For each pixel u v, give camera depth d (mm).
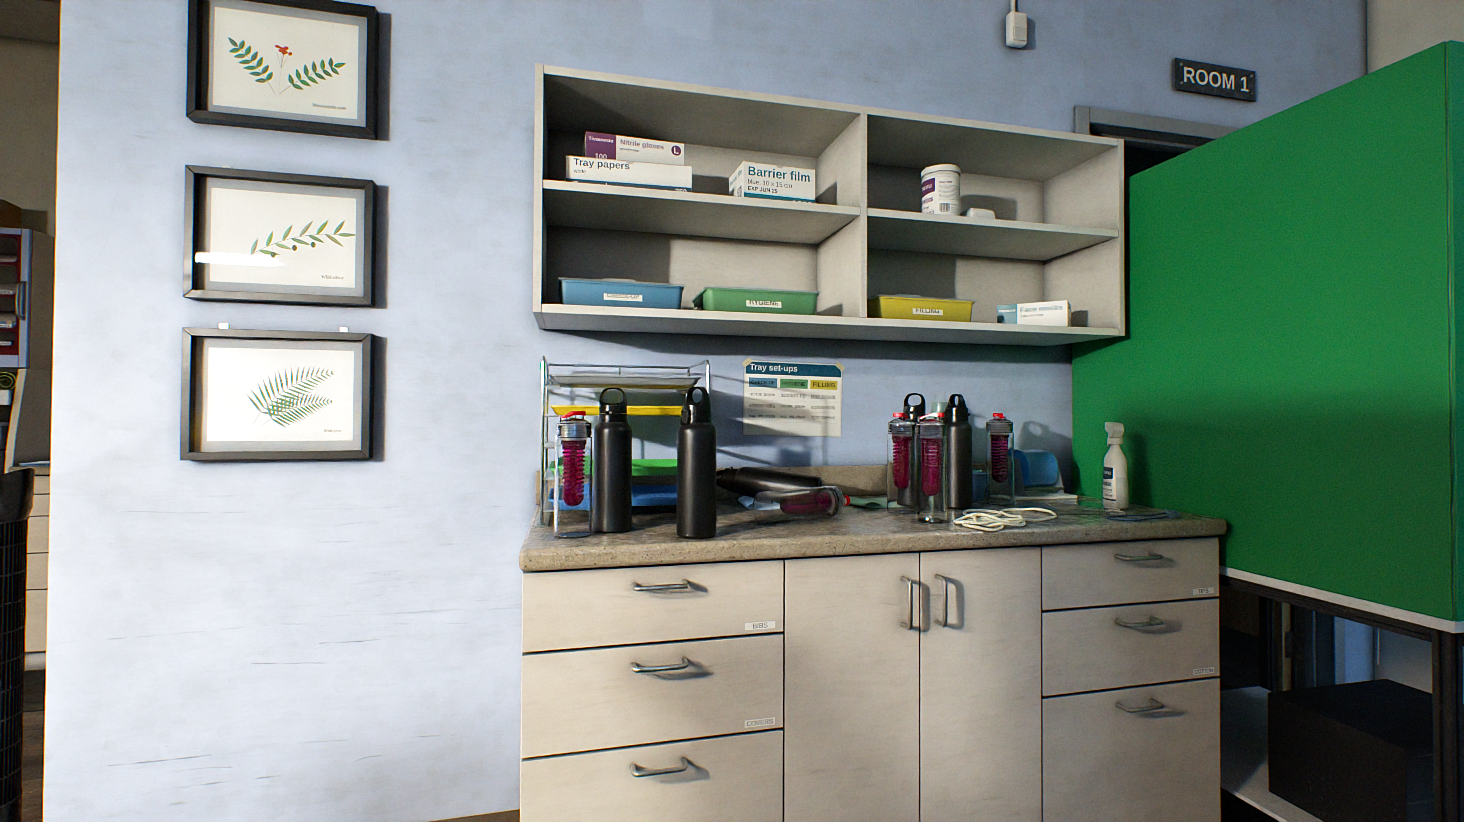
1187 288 1740
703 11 1923
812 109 1675
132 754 1555
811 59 2005
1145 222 1871
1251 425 1570
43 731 2399
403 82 1722
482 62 1771
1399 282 1288
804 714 1338
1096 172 1969
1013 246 2001
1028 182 2174
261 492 1629
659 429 1874
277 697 1631
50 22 3276
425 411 1723
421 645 1713
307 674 1647
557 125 1775
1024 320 1942
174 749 1576
